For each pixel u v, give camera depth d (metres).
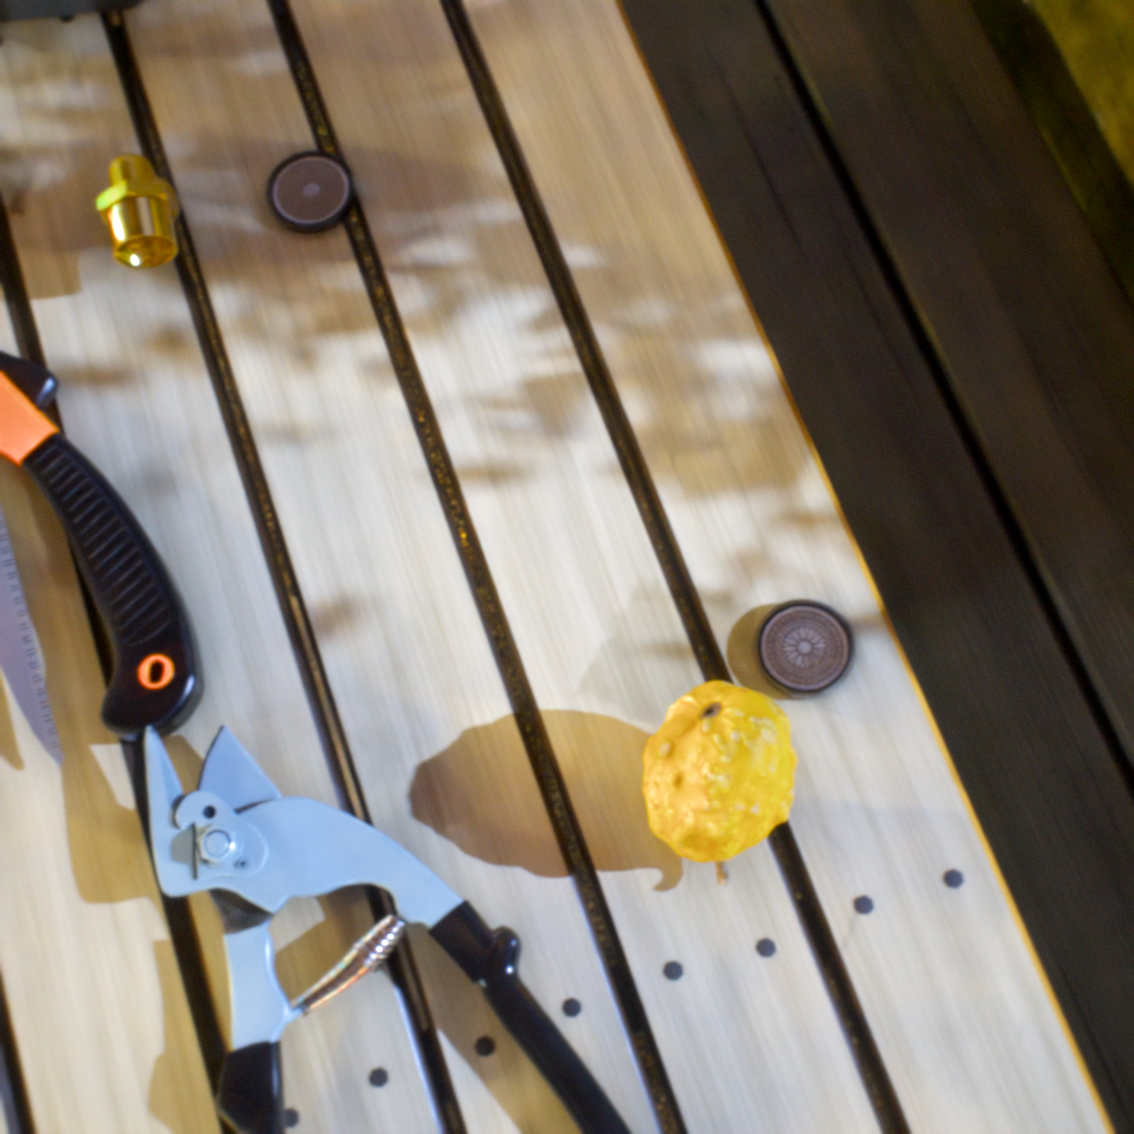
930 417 1.091
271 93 0.849
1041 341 1.104
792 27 1.249
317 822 0.701
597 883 0.709
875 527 1.069
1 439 0.769
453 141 0.833
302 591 0.759
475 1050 0.688
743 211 1.150
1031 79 1.248
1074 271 1.119
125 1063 0.695
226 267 0.817
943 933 0.693
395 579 0.758
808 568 0.749
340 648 0.749
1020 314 1.111
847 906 0.699
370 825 0.723
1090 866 0.991
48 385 0.783
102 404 0.797
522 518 0.764
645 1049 1.402
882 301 1.121
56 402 0.799
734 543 0.755
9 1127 0.690
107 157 0.842
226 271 0.816
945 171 1.150
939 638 1.042
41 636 0.759
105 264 0.822
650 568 0.753
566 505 0.765
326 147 1.713
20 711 0.748
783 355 1.112
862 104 1.172
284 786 0.730
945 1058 0.677
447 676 0.742
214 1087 0.691
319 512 0.771
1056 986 0.970
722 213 1.151
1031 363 1.099
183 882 0.694
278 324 0.805
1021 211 1.136
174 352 0.804
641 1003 0.691
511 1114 0.679
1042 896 0.987
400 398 0.788
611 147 0.827
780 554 0.752
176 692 0.722
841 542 0.752
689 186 0.817
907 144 1.159
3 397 0.776
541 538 0.761
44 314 0.815
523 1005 0.674
